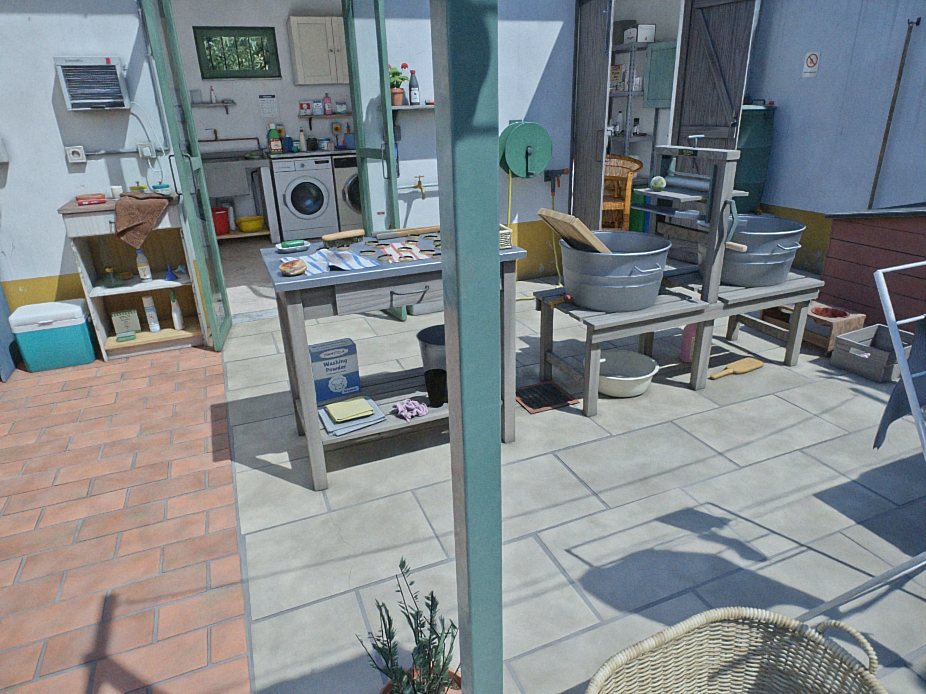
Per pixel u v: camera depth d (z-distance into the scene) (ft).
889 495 6.857
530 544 6.310
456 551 2.289
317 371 7.925
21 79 10.333
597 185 13.777
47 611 5.665
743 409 8.831
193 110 20.161
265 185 20.075
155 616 5.581
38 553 6.440
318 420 6.973
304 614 5.537
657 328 8.574
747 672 4.441
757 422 8.469
